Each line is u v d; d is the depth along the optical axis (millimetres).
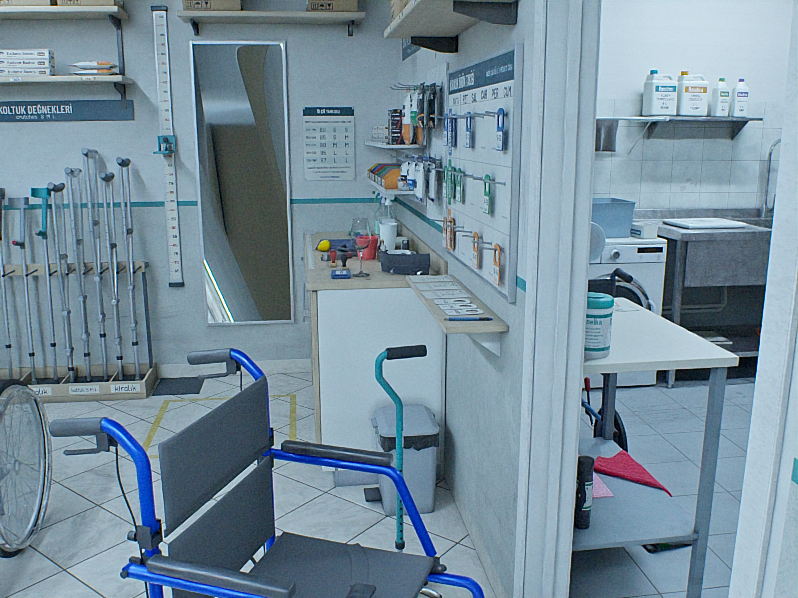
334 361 2906
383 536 2652
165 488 1287
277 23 3988
